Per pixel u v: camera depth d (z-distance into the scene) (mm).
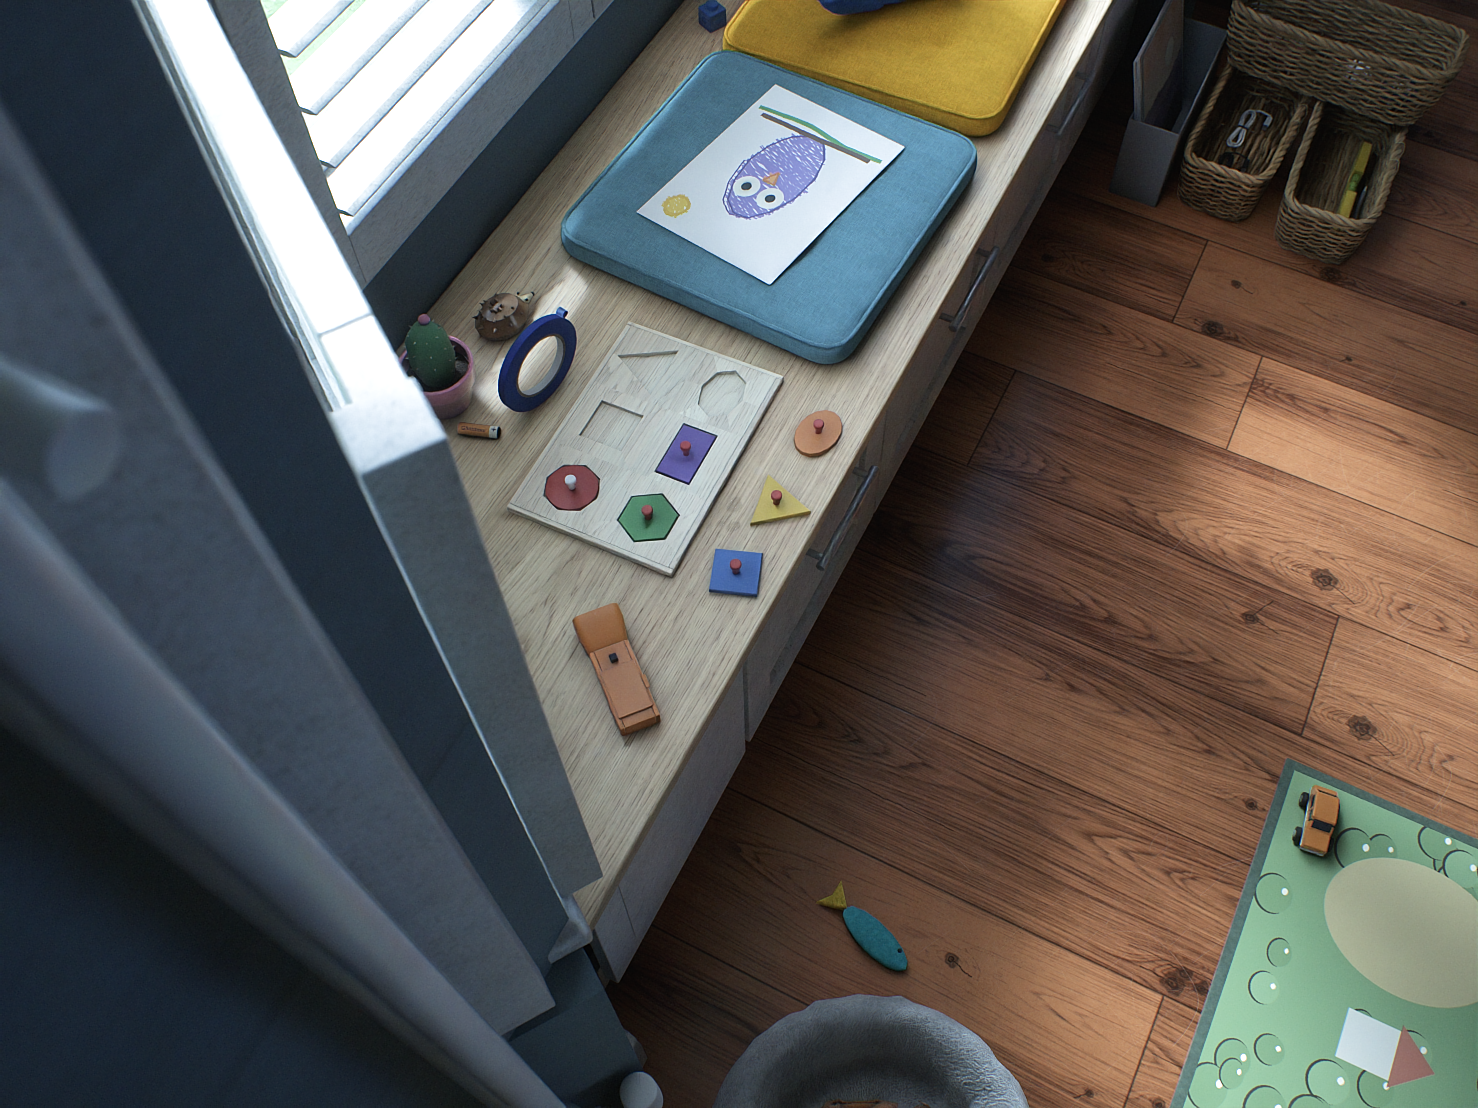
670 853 1562
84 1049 512
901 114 1766
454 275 1694
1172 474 2061
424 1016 538
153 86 357
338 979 584
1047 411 2127
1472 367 2157
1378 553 1981
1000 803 1796
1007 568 1982
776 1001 1669
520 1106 756
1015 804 1795
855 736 1850
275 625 481
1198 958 1683
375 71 1368
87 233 357
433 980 525
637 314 1649
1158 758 1823
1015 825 1780
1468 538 1991
